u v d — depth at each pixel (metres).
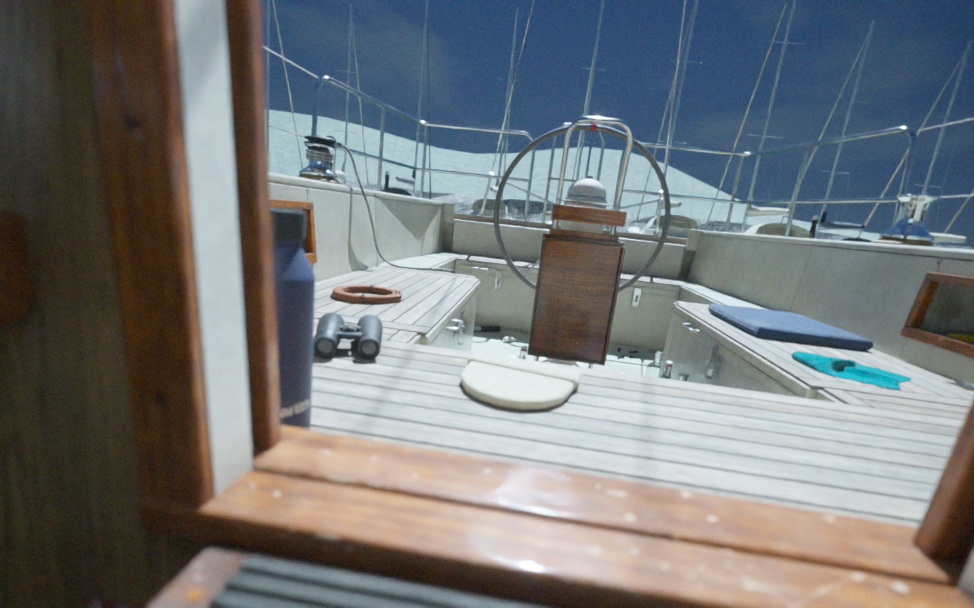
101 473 0.318
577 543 0.305
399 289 1.610
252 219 0.334
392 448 0.395
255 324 0.350
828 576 0.300
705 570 0.293
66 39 0.260
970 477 0.313
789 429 0.754
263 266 0.343
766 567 0.302
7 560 0.343
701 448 0.652
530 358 2.396
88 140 0.271
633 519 0.335
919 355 1.350
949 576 0.312
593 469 0.566
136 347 0.281
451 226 3.338
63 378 0.306
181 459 0.294
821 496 0.559
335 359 0.844
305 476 0.348
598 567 0.285
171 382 0.283
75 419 0.311
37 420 0.315
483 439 0.607
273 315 0.361
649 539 0.317
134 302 0.275
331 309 1.217
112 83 0.250
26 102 0.270
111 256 0.284
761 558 0.310
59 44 0.261
